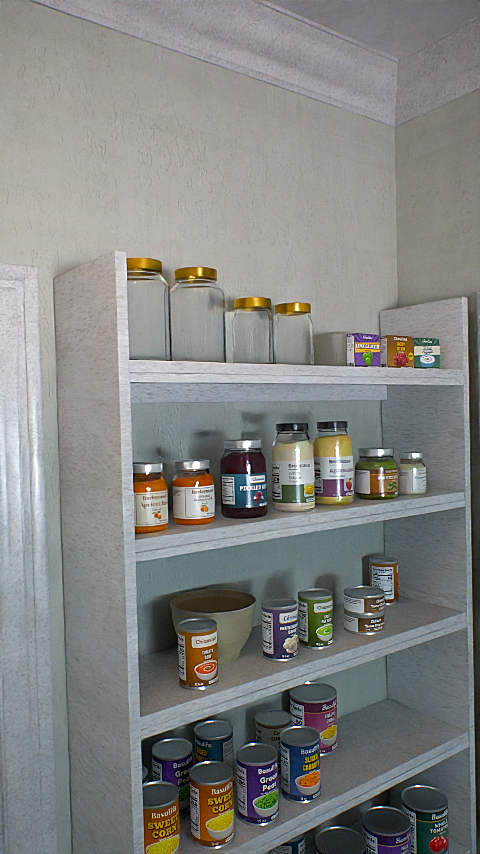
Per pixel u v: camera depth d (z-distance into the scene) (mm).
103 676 1083
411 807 1507
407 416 1632
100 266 1037
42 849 1169
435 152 1628
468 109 1552
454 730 1536
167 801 1090
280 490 1271
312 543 1565
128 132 1278
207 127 1384
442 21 1454
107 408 1036
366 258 1665
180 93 1345
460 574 1529
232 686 1140
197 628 1144
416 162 1673
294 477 1260
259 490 1204
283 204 1506
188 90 1356
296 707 1450
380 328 1689
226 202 1413
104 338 1035
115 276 999
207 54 1370
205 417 1386
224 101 1409
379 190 1692
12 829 1147
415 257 1686
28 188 1165
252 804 1198
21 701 1150
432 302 1562
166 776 1223
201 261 1377
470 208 1558
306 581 1555
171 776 1222
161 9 1275
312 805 1257
